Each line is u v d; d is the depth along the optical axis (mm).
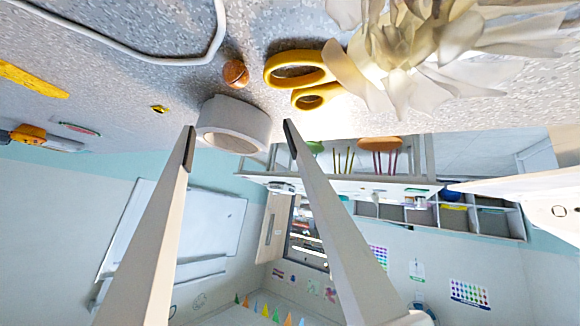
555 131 361
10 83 287
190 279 2534
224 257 3053
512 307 2357
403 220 3237
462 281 2648
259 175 1738
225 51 154
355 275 59
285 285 3885
